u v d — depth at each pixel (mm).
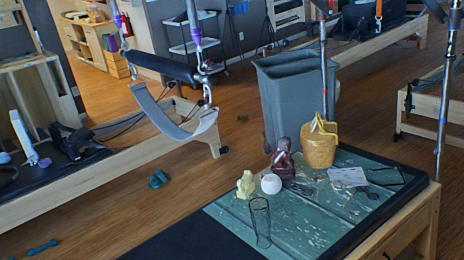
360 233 1639
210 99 1084
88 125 4689
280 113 2846
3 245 2929
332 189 1896
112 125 3465
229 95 4939
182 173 3447
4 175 2774
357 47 4485
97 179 2881
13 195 2583
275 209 1820
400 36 4986
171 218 2915
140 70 6207
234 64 6056
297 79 2746
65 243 2842
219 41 5339
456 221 2518
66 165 2785
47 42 4432
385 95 4305
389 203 1761
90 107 5219
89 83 6166
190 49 5253
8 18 4141
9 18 4146
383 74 4849
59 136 3099
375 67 5099
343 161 2097
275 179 1880
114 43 5958
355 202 1791
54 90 4202
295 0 6484
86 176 2821
